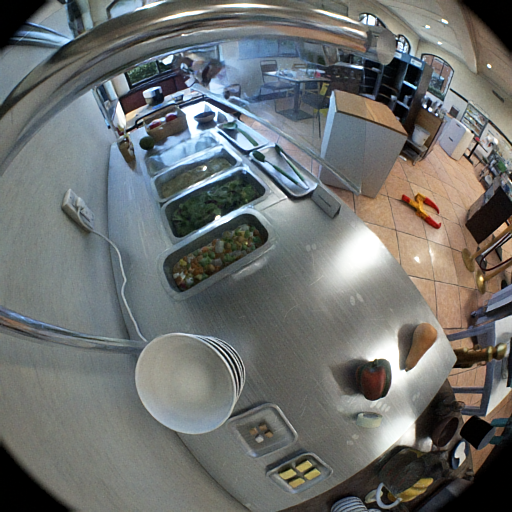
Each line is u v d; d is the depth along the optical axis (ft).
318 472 0.588
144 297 1.326
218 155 2.256
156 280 1.394
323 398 0.937
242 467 0.681
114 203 1.875
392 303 1.205
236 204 1.762
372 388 0.770
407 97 4.463
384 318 1.159
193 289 1.135
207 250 1.303
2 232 0.303
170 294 1.121
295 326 1.198
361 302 1.239
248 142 2.234
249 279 1.376
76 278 0.886
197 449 0.755
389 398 0.846
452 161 7.331
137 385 0.565
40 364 0.307
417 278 4.000
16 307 0.308
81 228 1.163
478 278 3.535
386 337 1.087
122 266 1.425
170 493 0.286
